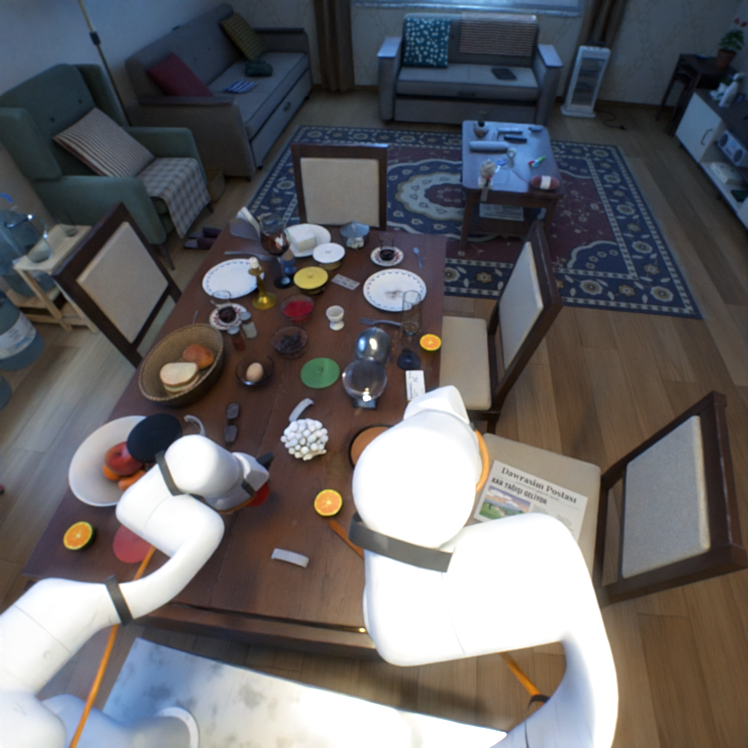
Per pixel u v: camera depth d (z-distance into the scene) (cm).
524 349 126.2
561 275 264.8
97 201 227.3
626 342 230.3
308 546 90.0
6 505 169.7
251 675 88.6
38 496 172.5
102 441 97.7
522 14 396.1
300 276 137.4
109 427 98.1
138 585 46.2
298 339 122.5
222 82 363.4
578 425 197.3
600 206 317.0
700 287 260.4
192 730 81.5
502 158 267.9
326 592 84.4
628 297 252.9
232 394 114.4
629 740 125.0
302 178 178.3
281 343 122.0
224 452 61.6
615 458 186.7
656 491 99.4
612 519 169.6
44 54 231.6
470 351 161.7
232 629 83.2
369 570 25.6
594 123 418.3
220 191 317.1
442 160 359.6
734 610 147.7
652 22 387.3
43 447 187.0
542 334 120.5
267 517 93.8
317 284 135.1
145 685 86.8
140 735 64.0
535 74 394.1
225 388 115.7
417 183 334.2
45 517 167.1
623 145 387.3
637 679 135.2
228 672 88.9
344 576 86.3
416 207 312.0
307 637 81.8
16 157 209.8
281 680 88.2
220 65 384.5
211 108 290.1
